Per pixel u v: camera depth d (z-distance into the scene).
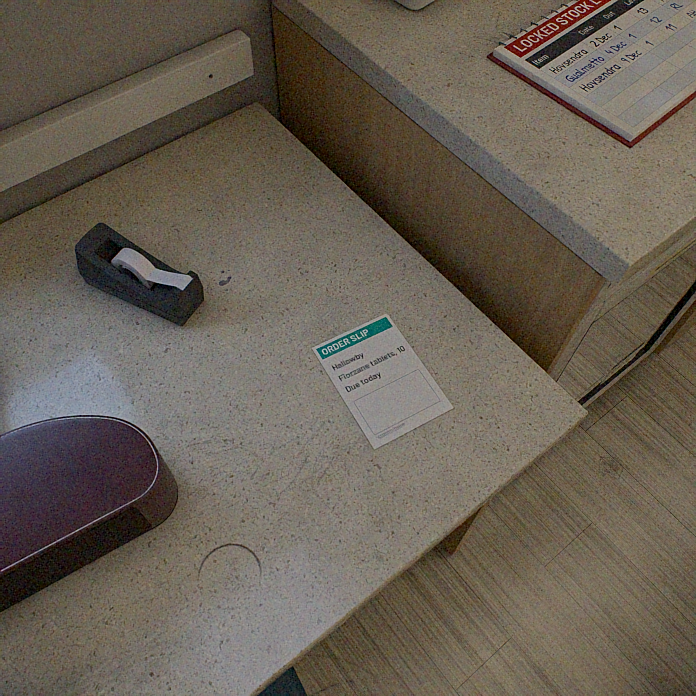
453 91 0.757
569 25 0.807
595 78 0.755
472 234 0.812
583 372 1.130
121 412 0.732
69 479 0.608
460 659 1.283
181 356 0.771
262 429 0.725
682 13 0.824
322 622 0.623
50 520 0.588
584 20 0.813
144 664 0.602
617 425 1.548
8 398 0.739
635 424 1.550
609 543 1.404
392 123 0.822
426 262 0.850
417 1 0.821
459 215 0.812
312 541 0.662
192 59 0.866
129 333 0.786
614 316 0.947
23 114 0.797
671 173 0.695
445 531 0.671
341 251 0.857
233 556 0.653
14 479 0.607
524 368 0.771
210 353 0.774
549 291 0.750
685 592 1.355
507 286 0.811
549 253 0.715
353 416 0.735
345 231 0.874
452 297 0.822
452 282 0.912
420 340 0.788
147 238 0.862
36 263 0.838
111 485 0.606
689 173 0.695
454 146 0.747
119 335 0.784
